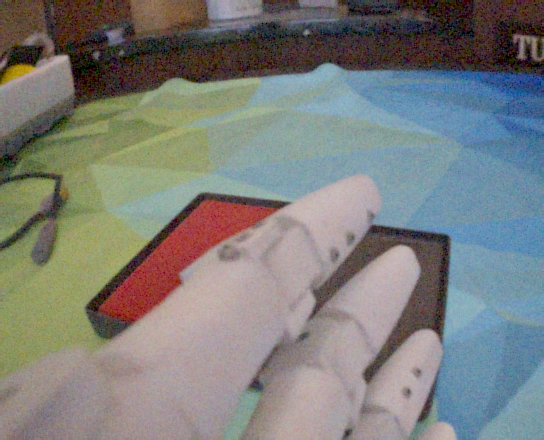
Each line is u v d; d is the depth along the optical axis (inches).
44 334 6.98
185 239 8.41
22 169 14.76
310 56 27.25
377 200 3.43
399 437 2.82
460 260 7.90
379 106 16.75
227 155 13.45
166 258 7.90
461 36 26.43
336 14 27.58
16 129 15.82
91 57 25.60
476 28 26.06
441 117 15.32
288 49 26.96
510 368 5.42
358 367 2.75
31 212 11.40
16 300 7.87
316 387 2.18
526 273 7.25
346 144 13.44
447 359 5.87
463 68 23.60
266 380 2.45
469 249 8.17
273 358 2.62
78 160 14.66
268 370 2.48
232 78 23.54
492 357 5.70
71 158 14.97
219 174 12.26
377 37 26.62
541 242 8.02
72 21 100.02
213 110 18.03
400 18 25.21
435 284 7.20
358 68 23.68
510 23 25.64
